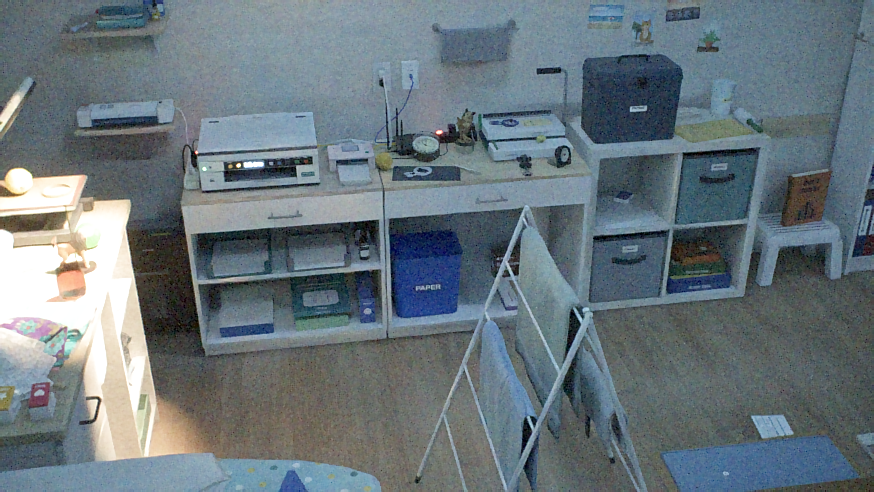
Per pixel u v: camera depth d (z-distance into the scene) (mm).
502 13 3880
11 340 2221
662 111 3815
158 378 3726
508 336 3983
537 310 2585
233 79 3818
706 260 4225
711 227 4445
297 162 3551
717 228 4382
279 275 3716
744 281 4219
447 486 3176
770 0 4053
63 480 1951
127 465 1978
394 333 3967
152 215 4030
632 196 4263
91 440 2333
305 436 3409
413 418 3498
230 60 3781
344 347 3914
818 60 4225
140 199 3988
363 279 4025
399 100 3979
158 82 3773
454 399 3600
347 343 3940
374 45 3852
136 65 3727
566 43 3987
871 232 4359
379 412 3531
